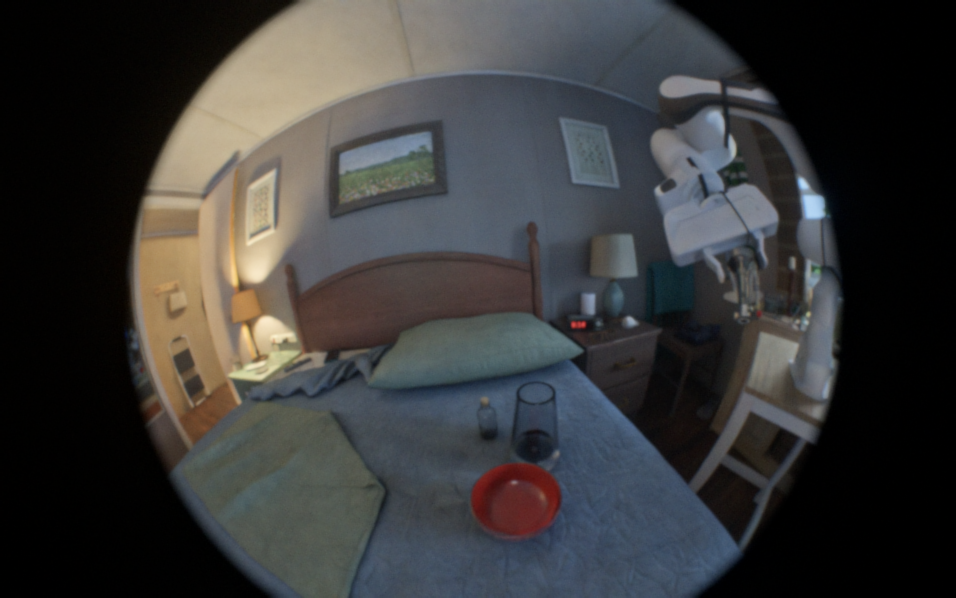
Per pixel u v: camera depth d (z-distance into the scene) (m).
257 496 0.145
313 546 0.116
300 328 0.969
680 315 1.191
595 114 0.908
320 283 0.942
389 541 0.177
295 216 0.892
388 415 0.502
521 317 0.799
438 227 1.008
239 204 0.775
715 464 0.228
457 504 0.259
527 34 0.478
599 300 1.173
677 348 0.924
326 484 0.254
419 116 0.851
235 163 0.656
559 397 0.516
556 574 0.119
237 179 0.713
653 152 0.258
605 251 0.869
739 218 0.127
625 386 0.838
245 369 0.738
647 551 0.100
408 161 0.907
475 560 0.158
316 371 0.705
